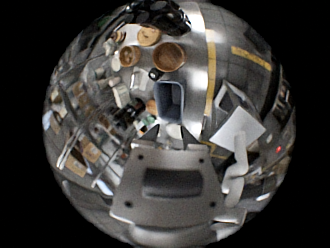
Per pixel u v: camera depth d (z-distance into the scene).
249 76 0.571
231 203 0.162
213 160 2.260
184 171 0.056
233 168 0.339
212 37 0.485
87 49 0.704
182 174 0.052
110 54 0.329
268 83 0.386
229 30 0.267
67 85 1.890
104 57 1.209
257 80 0.514
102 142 4.938
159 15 0.058
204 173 0.064
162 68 0.336
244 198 0.738
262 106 0.658
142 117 0.772
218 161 2.187
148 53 0.331
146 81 0.471
